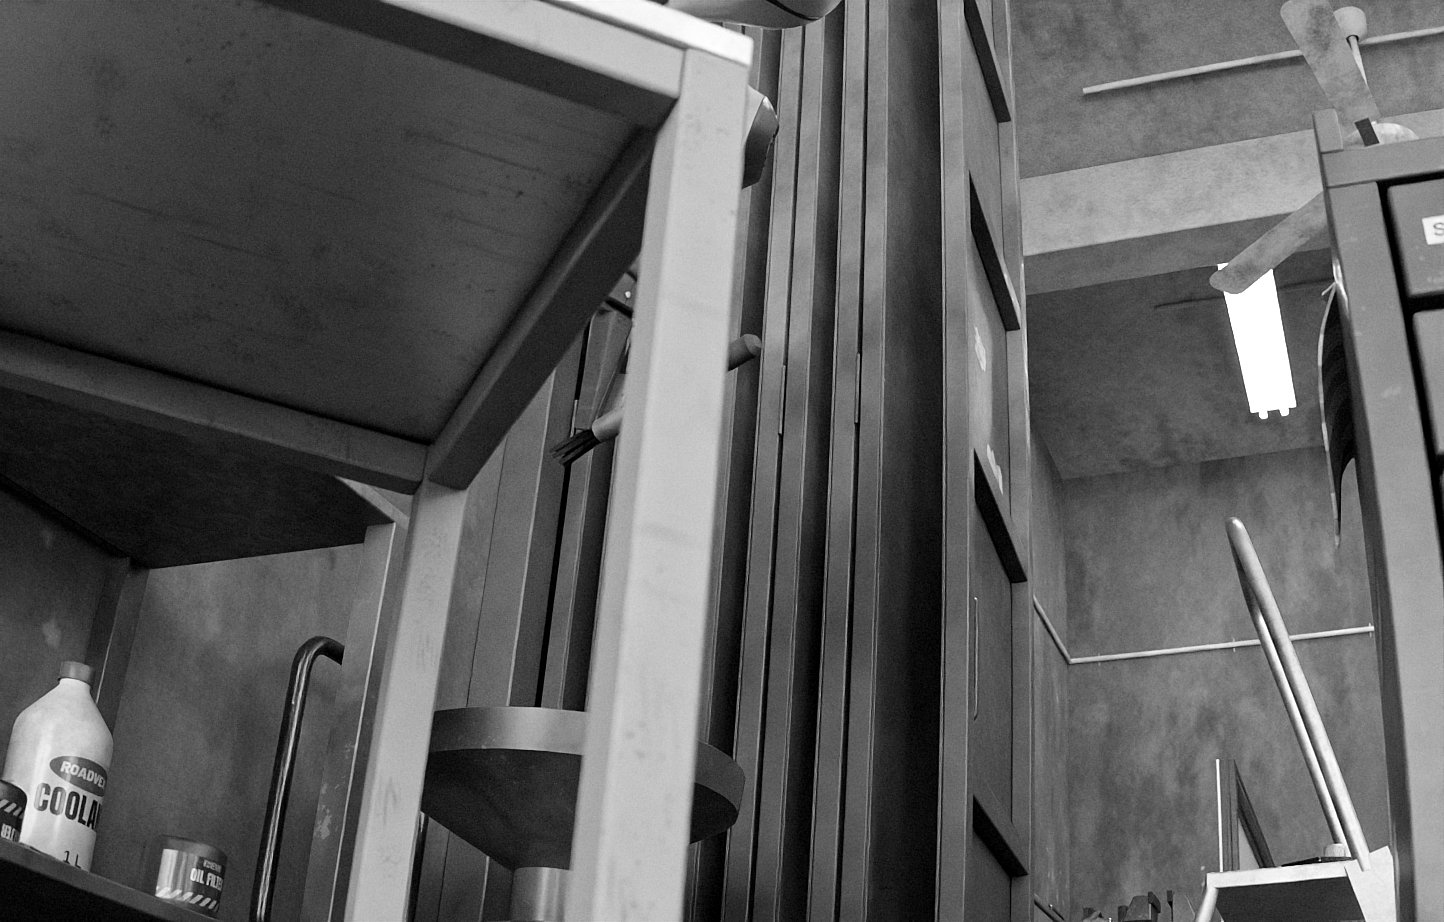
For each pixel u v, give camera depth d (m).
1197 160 4.481
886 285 2.162
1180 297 5.213
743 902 1.814
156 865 1.098
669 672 0.443
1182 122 4.412
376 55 0.565
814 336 2.187
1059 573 6.135
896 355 2.149
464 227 0.661
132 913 0.991
